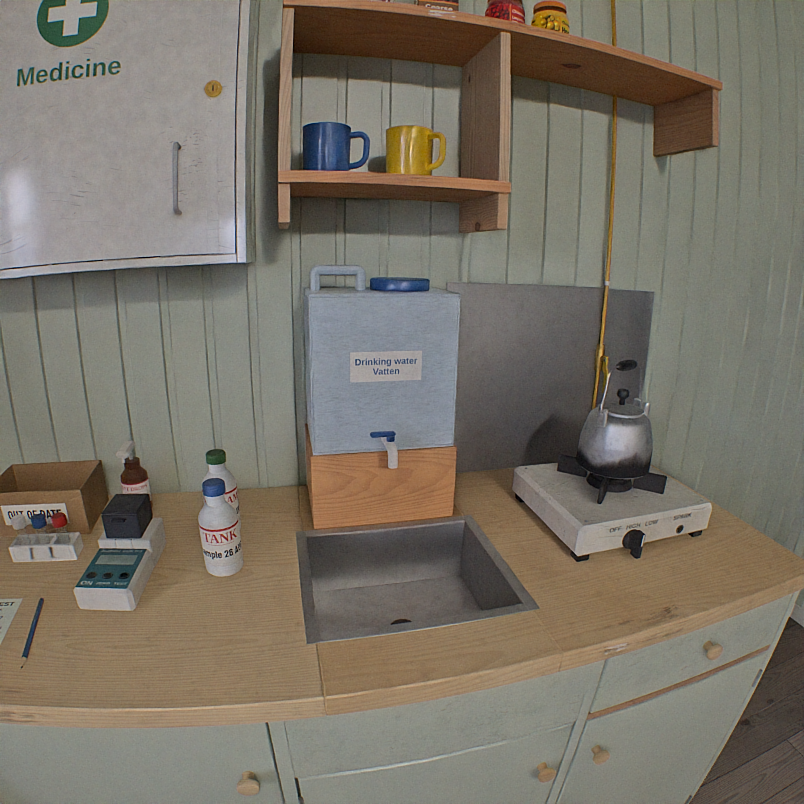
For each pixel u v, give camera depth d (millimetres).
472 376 1069
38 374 870
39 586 655
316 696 520
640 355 1153
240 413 988
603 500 845
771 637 751
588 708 661
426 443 888
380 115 882
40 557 714
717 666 725
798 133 1094
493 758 647
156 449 969
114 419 932
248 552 800
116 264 693
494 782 671
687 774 853
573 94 944
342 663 573
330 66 834
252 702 504
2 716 438
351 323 798
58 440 921
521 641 610
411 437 878
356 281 861
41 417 894
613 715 686
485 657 584
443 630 634
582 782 738
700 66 980
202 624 623
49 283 829
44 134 608
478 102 823
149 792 534
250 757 545
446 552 930
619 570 755
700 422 1273
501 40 707
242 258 736
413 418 869
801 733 1176
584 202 1020
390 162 792
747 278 1179
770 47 1001
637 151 1019
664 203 1070
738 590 677
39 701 454
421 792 639
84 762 498
